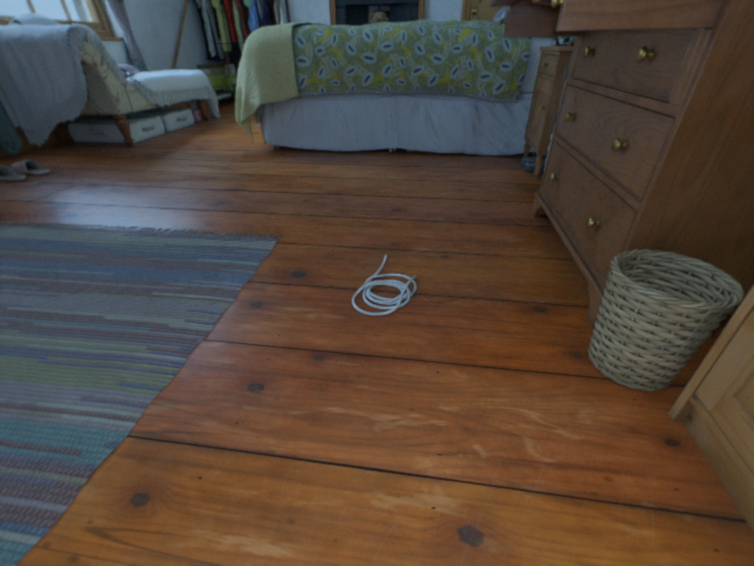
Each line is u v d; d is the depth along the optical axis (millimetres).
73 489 631
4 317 1033
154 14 3850
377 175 2144
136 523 586
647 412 751
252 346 928
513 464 660
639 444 691
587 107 1136
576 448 685
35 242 1433
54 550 557
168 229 1527
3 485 636
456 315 1026
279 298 1105
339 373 848
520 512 593
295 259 1307
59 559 547
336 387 814
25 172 2228
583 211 1108
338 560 541
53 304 1083
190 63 4449
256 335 963
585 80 1159
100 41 2486
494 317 1016
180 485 636
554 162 1410
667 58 753
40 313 1047
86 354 904
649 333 713
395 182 2030
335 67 2301
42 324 1005
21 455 682
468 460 668
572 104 1266
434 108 2392
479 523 580
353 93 2392
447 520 584
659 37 786
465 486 629
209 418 749
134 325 996
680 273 799
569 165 1251
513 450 683
